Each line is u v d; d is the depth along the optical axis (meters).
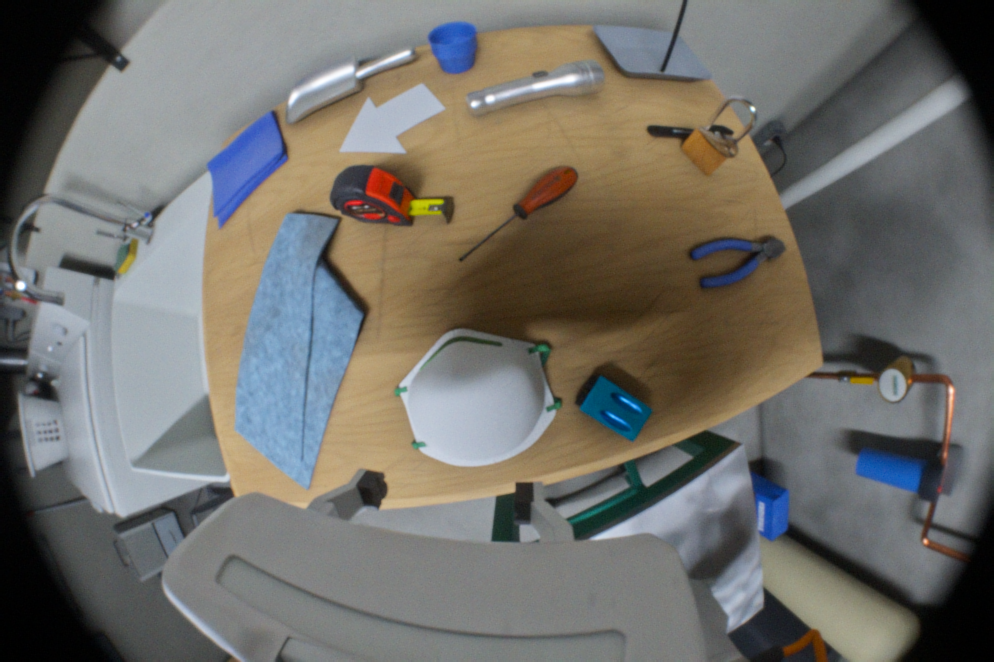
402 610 0.060
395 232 0.280
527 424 0.235
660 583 0.064
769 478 1.014
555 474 0.256
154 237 0.343
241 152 0.292
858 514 0.442
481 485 0.256
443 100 0.296
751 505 0.287
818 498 0.673
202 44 0.142
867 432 0.482
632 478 0.907
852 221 0.481
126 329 0.377
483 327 0.270
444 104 0.295
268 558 0.066
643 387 0.261
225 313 0.278
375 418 0.264
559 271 0.273
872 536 0.341
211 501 0.748
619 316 0.268
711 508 0.290
